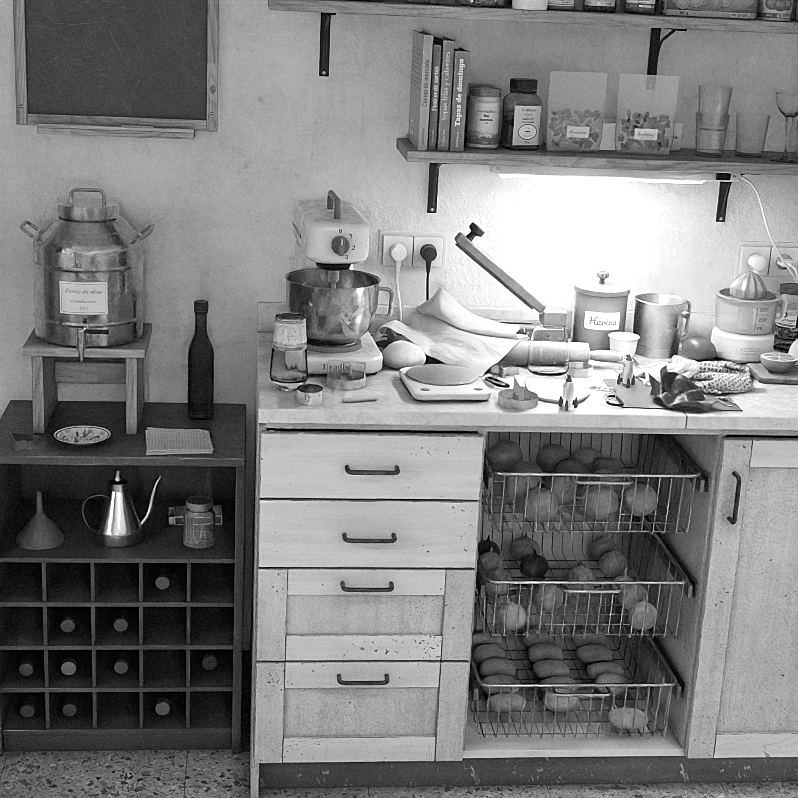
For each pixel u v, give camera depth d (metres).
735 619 3.075
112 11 3.137
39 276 3.099
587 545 3.620
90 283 3.064
